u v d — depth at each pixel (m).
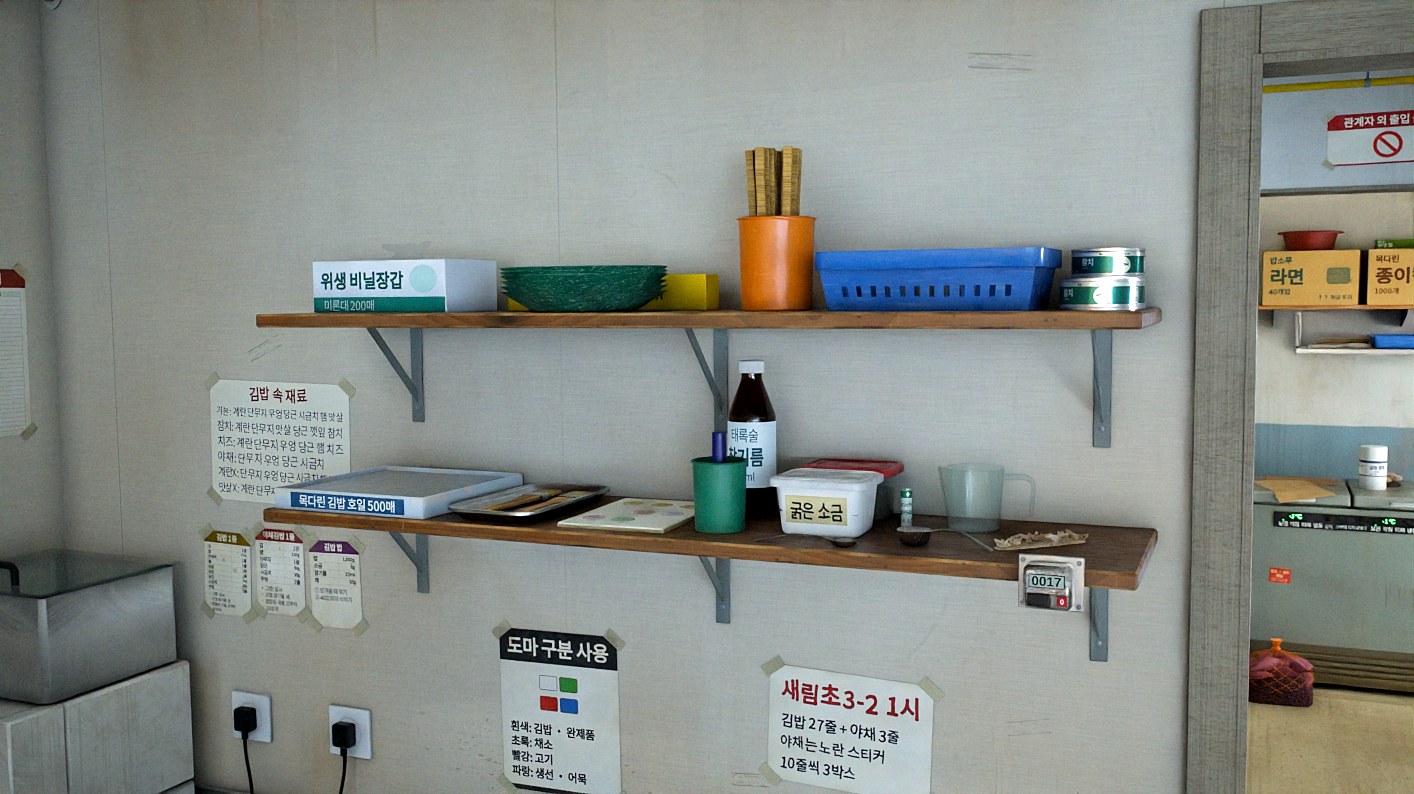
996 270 1.471
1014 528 1.638
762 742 1.872
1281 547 5.719
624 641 1.950
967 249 1.473
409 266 1.814
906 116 1.718
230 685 2.274
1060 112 1.639
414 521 1.741
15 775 1.938
